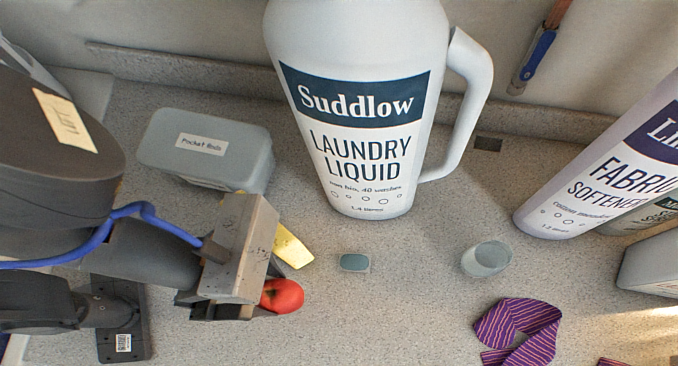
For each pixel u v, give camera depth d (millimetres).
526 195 375
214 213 375
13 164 80
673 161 201
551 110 335
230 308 192
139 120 382
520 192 376
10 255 129
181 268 171
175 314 367
